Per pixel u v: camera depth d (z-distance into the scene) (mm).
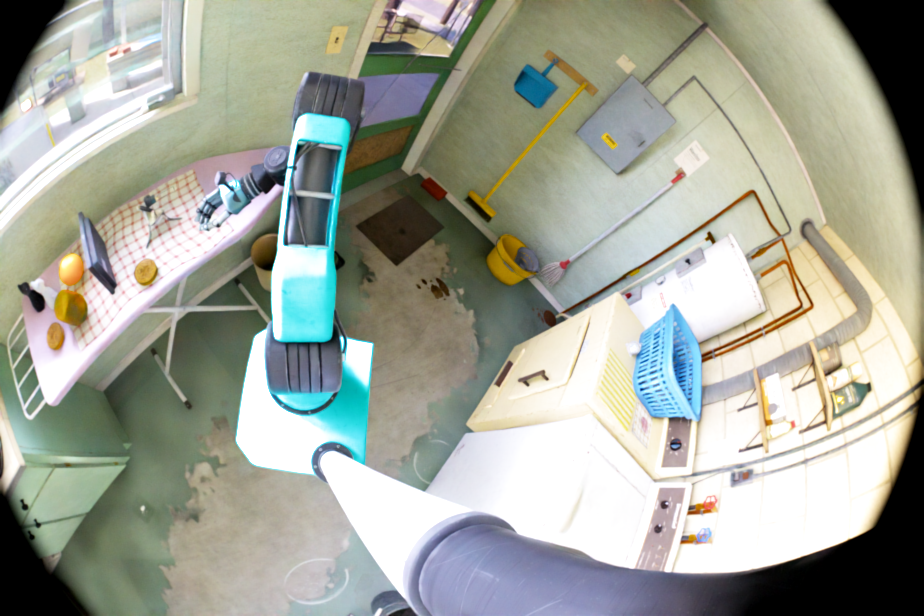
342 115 331
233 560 736
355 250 1800
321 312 370
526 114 1644
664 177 1365
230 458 984
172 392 954
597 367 1008
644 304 1477
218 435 1002
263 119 790
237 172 692
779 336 829
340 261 1715
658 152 1302
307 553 932
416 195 2280
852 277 389
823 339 495
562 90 1414
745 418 789
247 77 589
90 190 341
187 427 931
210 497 842
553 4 1056
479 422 1481
